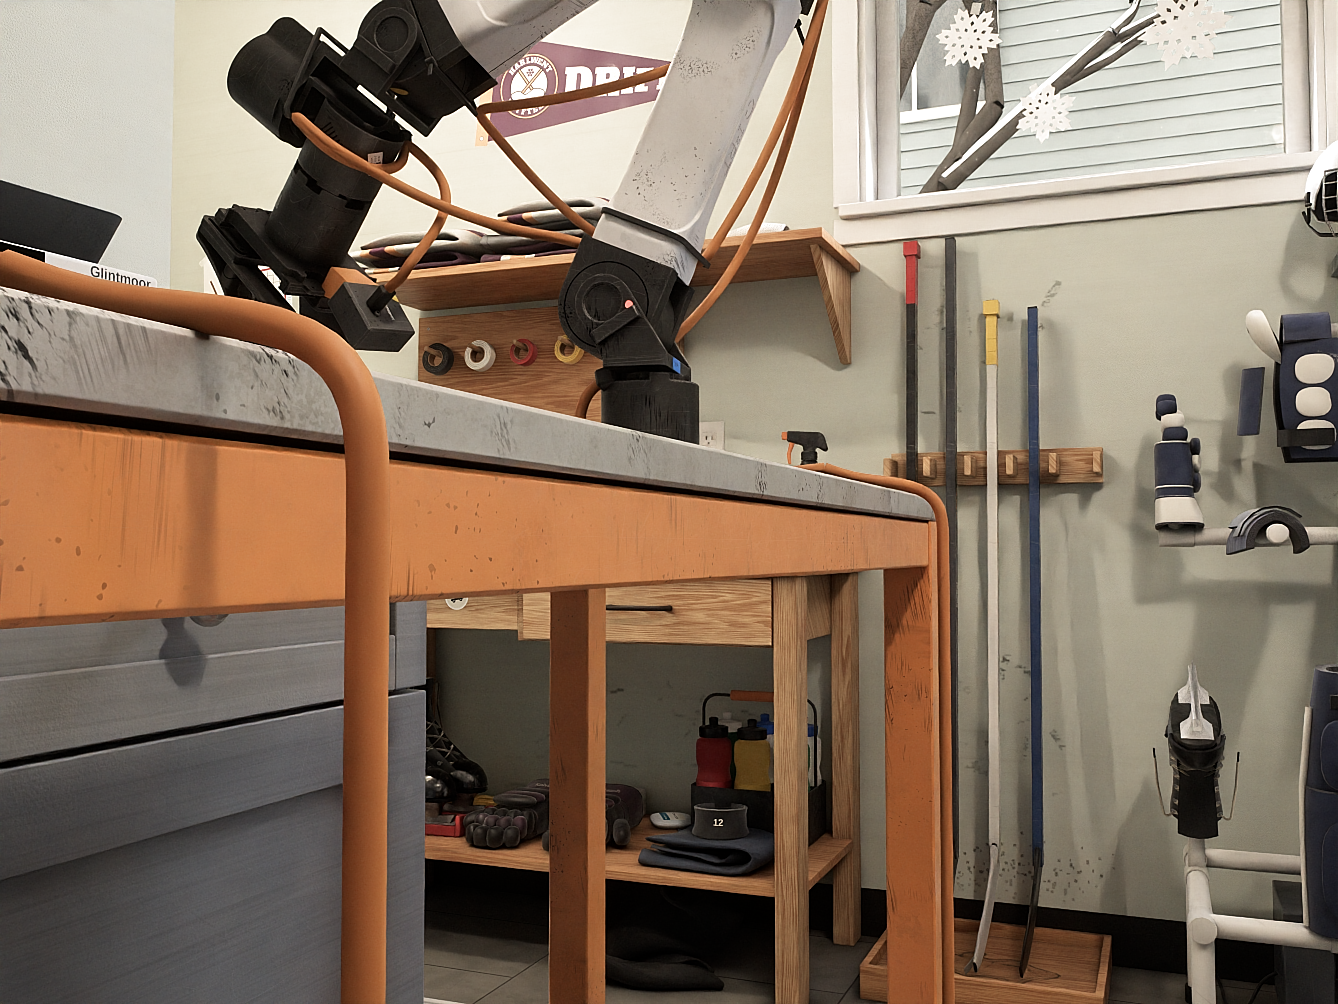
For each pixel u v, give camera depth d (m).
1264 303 2.315
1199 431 2.348
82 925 0.670
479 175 2.994
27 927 0.637
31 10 1.132
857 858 2.525
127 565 0.190
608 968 2.238
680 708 2.733
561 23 0.807
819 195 2.660
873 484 0.713
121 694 0.690
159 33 1.278
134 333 0.190
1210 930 1.754
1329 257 2.276
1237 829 2.294
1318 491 2.266
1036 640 2.367
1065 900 2.405
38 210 0.954
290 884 0.829
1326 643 2.251
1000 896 2.452
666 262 0.736
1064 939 2.386
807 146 2.675
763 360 2.693
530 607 2.338
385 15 0.774
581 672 0.938
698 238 0.767
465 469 0.285
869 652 2.575
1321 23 2.298
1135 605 2.379
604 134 2.867
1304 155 2.268
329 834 0.868
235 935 0.779
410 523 0.262
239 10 3.308
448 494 0.276
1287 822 2.263
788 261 2.518
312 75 0.803
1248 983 2.267
